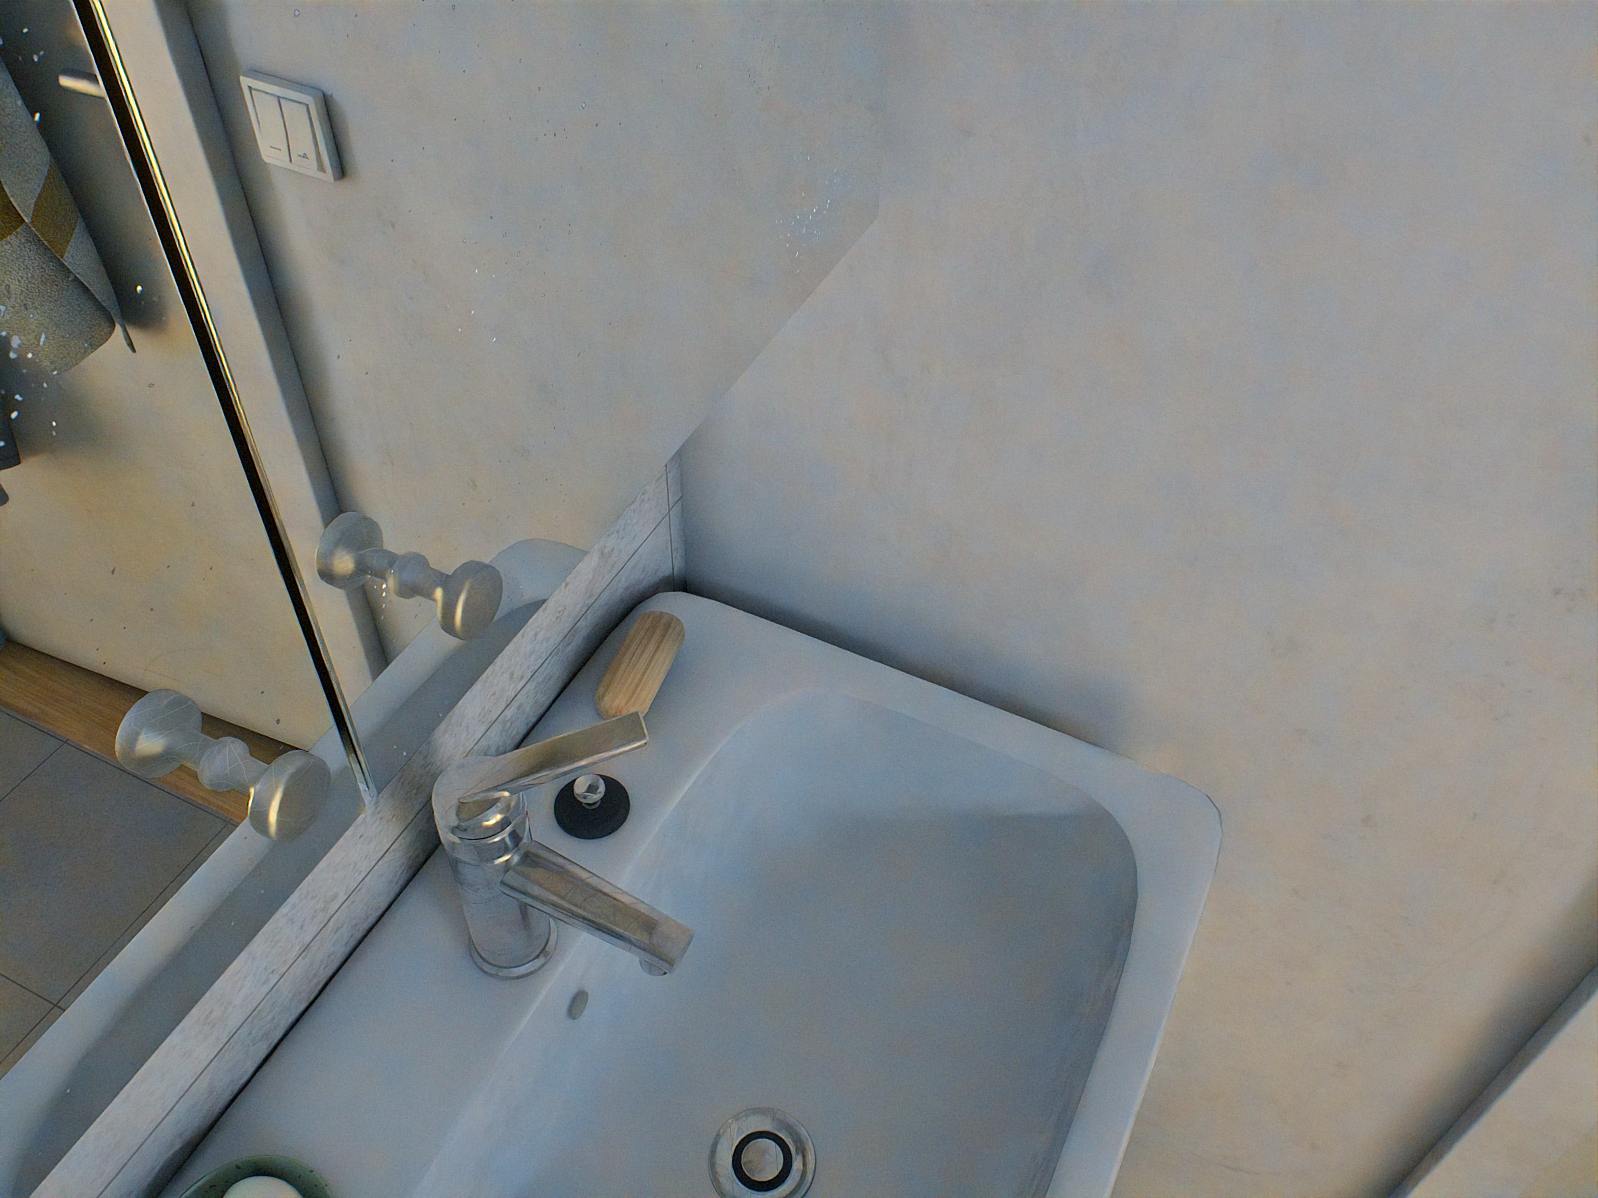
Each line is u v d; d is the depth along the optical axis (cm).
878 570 97.2
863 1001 93.4
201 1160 71.8
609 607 96.8
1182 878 84.5
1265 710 89.1
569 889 71.4
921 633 99.5
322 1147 72.4
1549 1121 99.5
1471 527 73.6
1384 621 80.2
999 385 81.6
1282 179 65.9
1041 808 92.1
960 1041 91.4
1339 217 65.9
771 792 98.7
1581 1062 93.7
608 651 96.4
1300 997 107.4
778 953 95.6
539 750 70.0
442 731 81.3
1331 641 82.9
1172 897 83.5
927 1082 89.6
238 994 71.5
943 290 79.0
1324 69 61.8
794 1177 85.3
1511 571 74.2
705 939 95.3
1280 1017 110.4
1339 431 73.4
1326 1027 108.4
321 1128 73.1
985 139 71.6
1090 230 72.2
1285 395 73.4
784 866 99.6
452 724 82.1
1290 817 94.6
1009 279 76.5
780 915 97.5
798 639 97.4
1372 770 88.3
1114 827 88.1
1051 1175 73.0
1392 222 64.9
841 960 95.3
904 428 87.3
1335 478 75.4
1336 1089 113.4
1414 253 65.4
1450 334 67.2
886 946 95.9
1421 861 91.7
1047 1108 84.7
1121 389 77.9
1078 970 91.4
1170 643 89.0
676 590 107.0
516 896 72.4
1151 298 73.2
